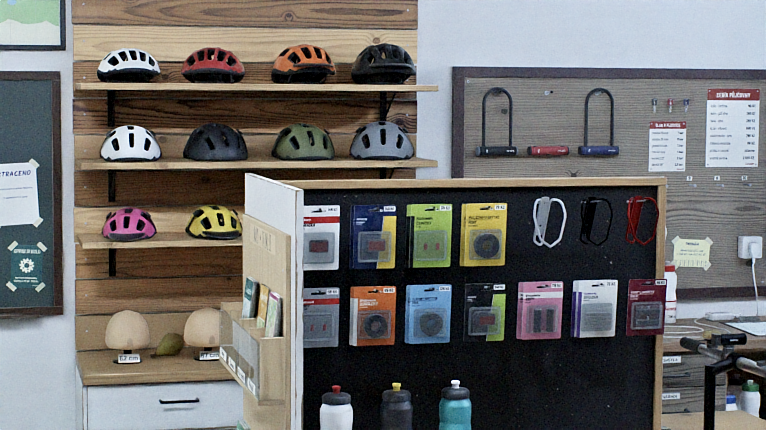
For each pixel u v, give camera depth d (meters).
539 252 3.707
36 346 5.259
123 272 5.295
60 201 5.218
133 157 4.988
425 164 5.222
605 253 3.751
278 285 3.354
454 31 5.542
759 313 5.941
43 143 5.198
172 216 5.321
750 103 5.832
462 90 5.535
